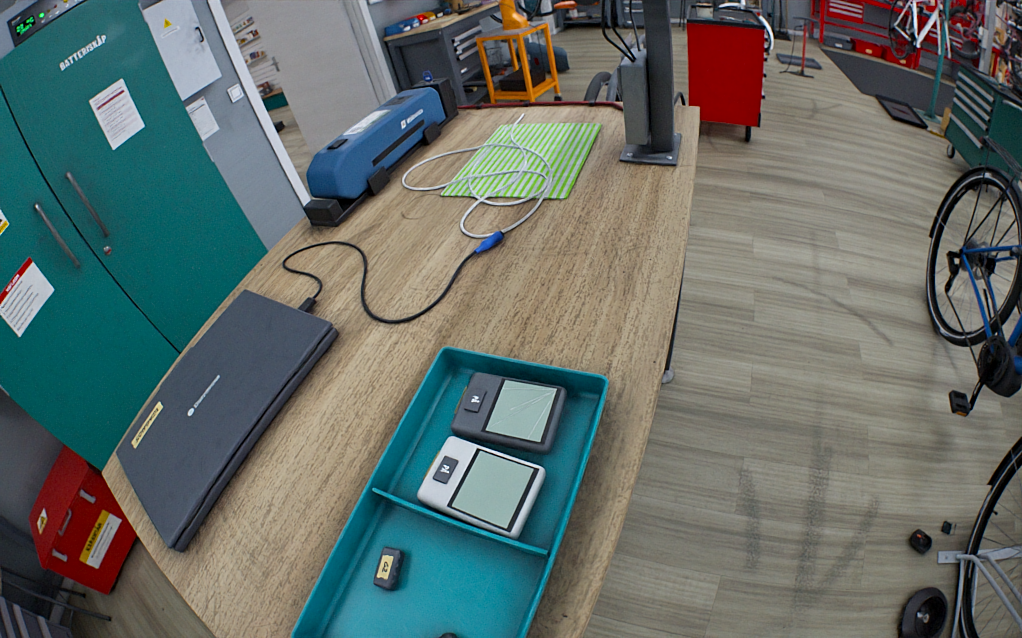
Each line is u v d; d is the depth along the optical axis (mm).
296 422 402
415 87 850
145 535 317
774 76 3193
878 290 1370
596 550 272
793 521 928
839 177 1941
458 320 459
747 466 1083
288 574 287
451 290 495
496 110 891
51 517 826
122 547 1080
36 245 704
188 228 1268
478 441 350
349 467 356
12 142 530
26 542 735
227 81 1694
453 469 313
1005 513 589
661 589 909
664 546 991
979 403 890
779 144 2273
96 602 925
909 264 1411
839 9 3472
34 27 449
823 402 1142
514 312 451
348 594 269
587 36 5054
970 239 937
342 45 2586
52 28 509
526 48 3622
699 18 1972
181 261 1264
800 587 793
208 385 430
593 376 344
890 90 2852
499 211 591
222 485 349
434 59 2737
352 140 658
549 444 318
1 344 598
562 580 261
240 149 1900
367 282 540
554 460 325
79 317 892
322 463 363
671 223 504
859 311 1332
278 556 299
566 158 659
